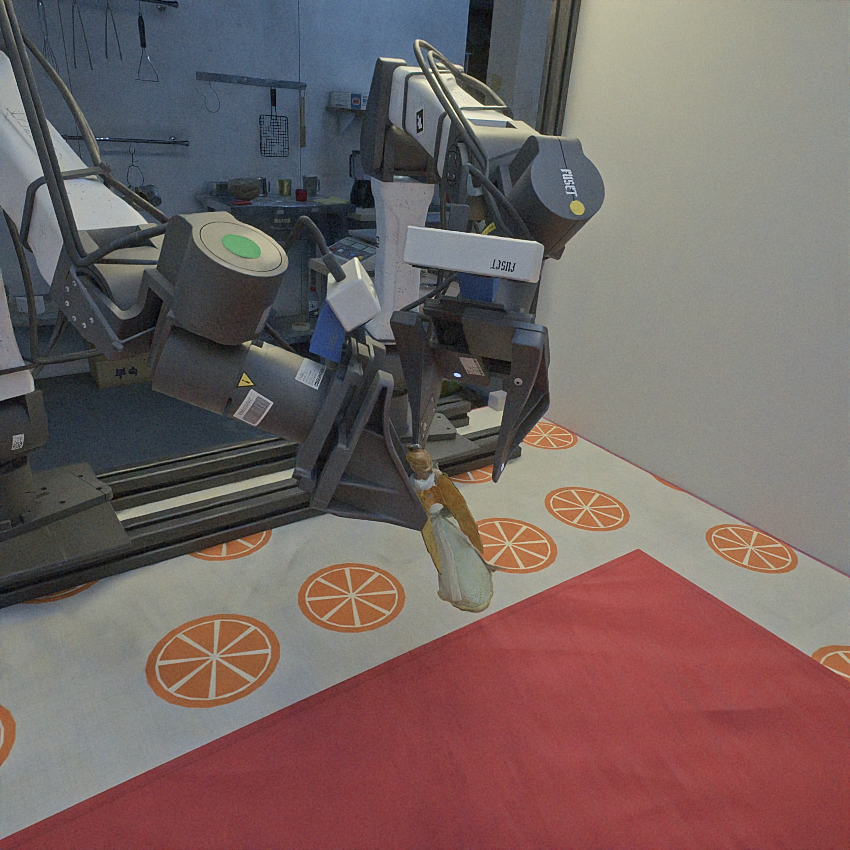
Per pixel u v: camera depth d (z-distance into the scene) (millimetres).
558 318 1106
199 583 713
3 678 585
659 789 529
